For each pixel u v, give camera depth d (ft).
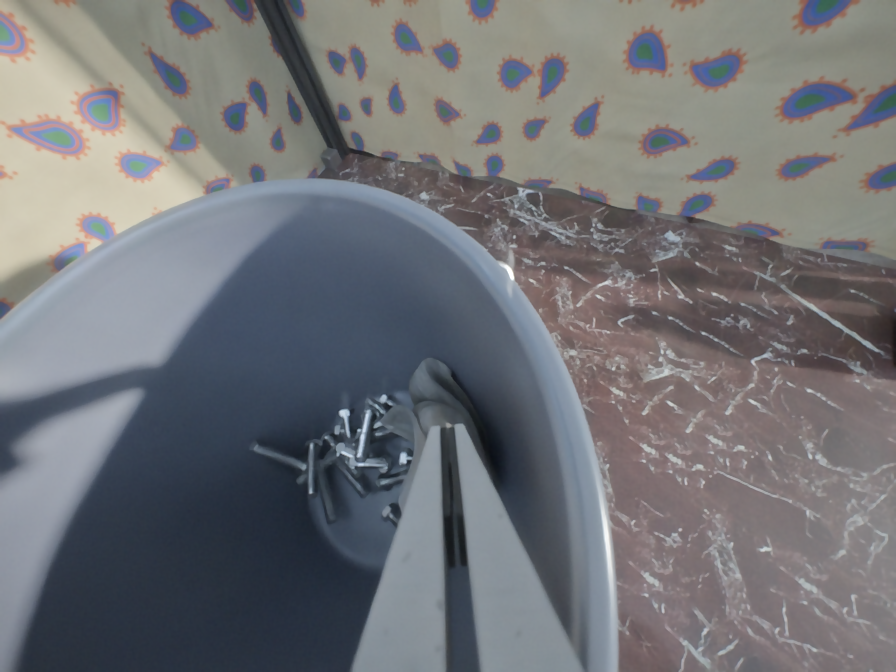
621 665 0.824
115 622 0.540
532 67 1.182
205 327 0.712
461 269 0.404
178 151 1.347
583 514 0.246
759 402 1.033
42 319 0.511
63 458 0.561
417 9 1.205
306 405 1.095
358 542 1.044
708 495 0.950
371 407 1.099
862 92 0.849
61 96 1.017
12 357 0.496
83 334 0.558
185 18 1.206
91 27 1.021
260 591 0.774
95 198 1.205
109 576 0.571
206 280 0.642
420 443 0.444
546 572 0.282
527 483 0.378
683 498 0.957
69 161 1.103
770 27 0.827
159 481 0.706
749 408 1.031
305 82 1.620
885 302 1.098
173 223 0.542
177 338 0.684
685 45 0.926
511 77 1.263
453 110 1.464
